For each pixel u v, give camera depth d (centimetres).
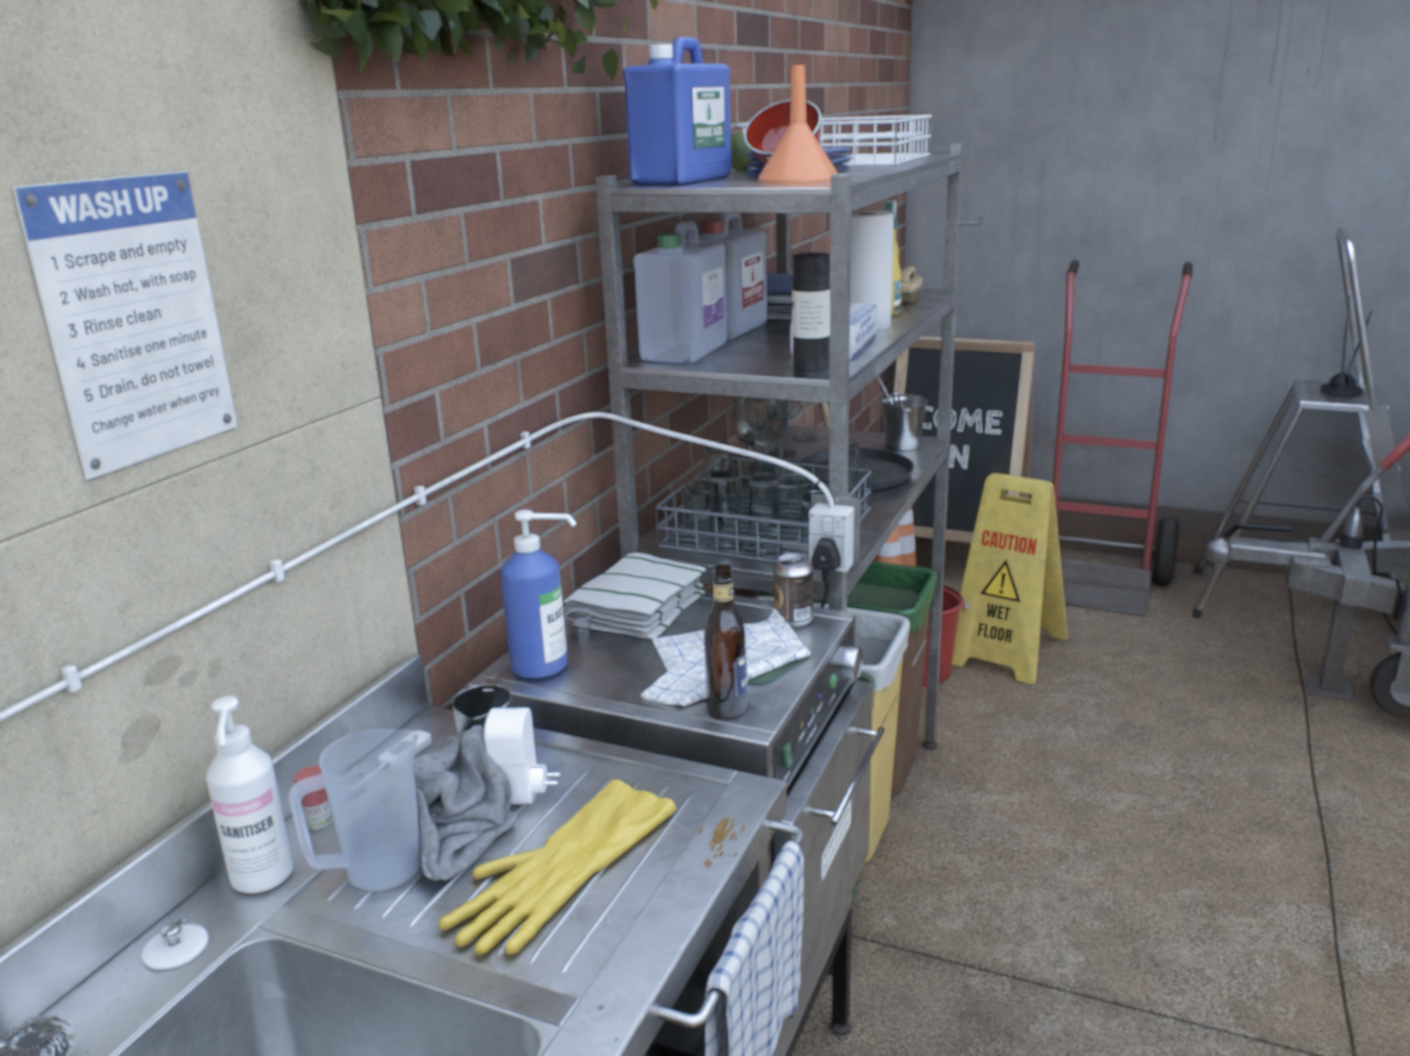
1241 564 423.3
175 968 120.3
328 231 145.0
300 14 136.4
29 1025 109.4
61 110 109.5
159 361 122.8
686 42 198.1
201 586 132.2
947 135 413.1
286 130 136.5
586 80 200.1
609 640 184.2
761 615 191.0
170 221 122.1
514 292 186.5
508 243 183.2
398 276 158.8
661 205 191.9
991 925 248.9
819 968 195.0
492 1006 113.8
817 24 310.7
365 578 159.5
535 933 123.1
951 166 249.6
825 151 210.6
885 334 225.2
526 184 186.1
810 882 169.4
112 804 124.1
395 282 158.3
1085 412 428.0
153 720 128.0
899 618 269.2
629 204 194.2
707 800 146.6
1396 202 365.0
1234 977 232.1
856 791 191.0
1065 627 371.4
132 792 126.4
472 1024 115.6
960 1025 222.7
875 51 366.0
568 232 200.3
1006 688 346.5
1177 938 243.2
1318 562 322.1
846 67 339.3
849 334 189.1
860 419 400.6
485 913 125.2
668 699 164.3
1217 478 417.1
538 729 163.6
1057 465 404.6
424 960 120.1
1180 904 253.1
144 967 120.6
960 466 414.7
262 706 143.6
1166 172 388.6
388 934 125.0
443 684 180.2
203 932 124.6
